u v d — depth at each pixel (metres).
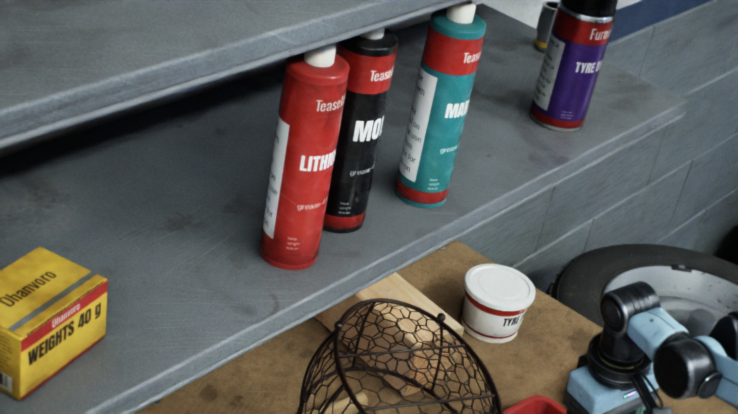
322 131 1.018
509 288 1.707
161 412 1.483
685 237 3.040
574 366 1.699
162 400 1.501
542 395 1.633
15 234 1.069
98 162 1.192
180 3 0.864
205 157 1.234
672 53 2.390
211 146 1.255
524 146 1.371
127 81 0.762
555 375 1.674
